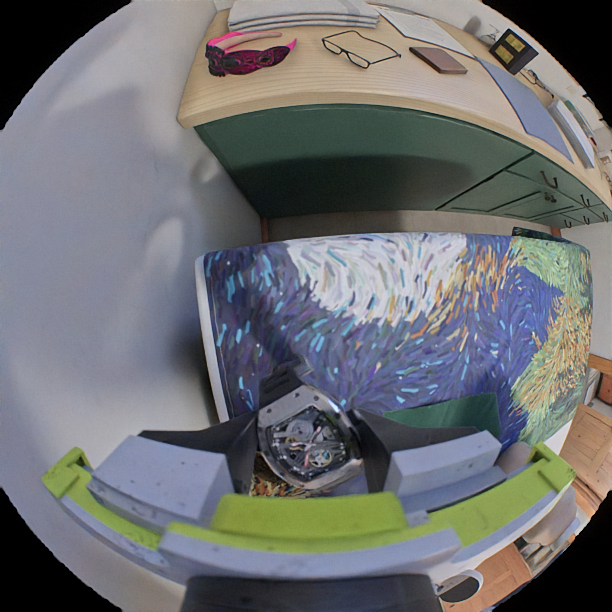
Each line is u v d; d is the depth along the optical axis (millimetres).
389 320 229
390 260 223
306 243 225
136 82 149
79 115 87
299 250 224
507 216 992
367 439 95
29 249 82
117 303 203
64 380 116
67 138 87
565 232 972
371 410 236
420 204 943
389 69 264
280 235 1187
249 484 86
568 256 214
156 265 283
